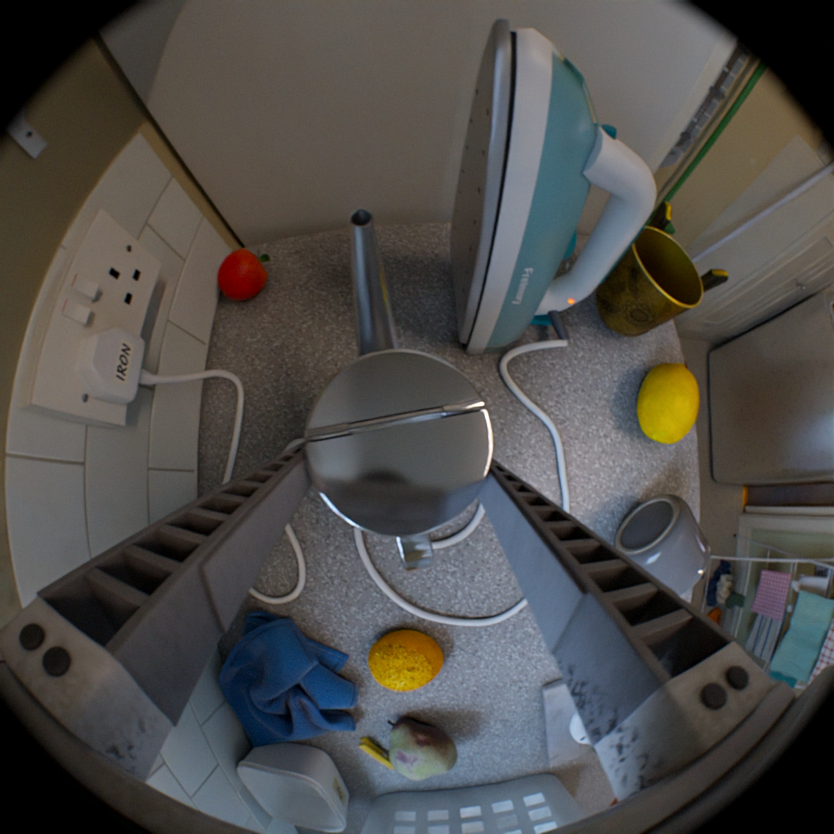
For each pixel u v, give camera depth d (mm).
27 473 86
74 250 98
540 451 290
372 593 271
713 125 299
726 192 515
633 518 254
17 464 78
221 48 85
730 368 998
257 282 299
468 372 305
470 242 182
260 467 81
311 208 322
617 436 289
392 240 336
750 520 959
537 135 97
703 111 263
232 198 275
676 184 569
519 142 102
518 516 73
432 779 215
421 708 243
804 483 629
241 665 228
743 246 576
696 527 189
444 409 96
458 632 261
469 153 144
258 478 78
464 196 181
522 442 292
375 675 229
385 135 225
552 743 210
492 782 209
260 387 309
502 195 132
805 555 509
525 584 62
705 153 389
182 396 273
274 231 353
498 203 137
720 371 1077
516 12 77
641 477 280
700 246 815
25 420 87
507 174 120
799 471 528
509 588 267
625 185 119
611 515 275
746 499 1068
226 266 272
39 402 86
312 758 205
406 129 219
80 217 103
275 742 221
